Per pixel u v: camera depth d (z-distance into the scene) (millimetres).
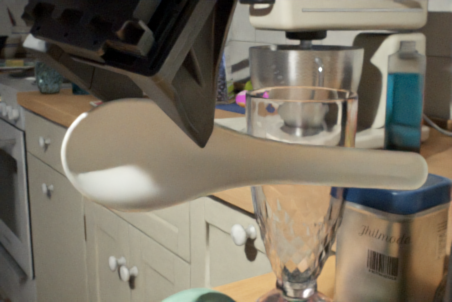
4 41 2939
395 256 493
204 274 1095
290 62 1032
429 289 520
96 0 282
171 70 276
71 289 1763
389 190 488
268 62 1054
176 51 275
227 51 1676
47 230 1903
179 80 310
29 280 2156
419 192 487
